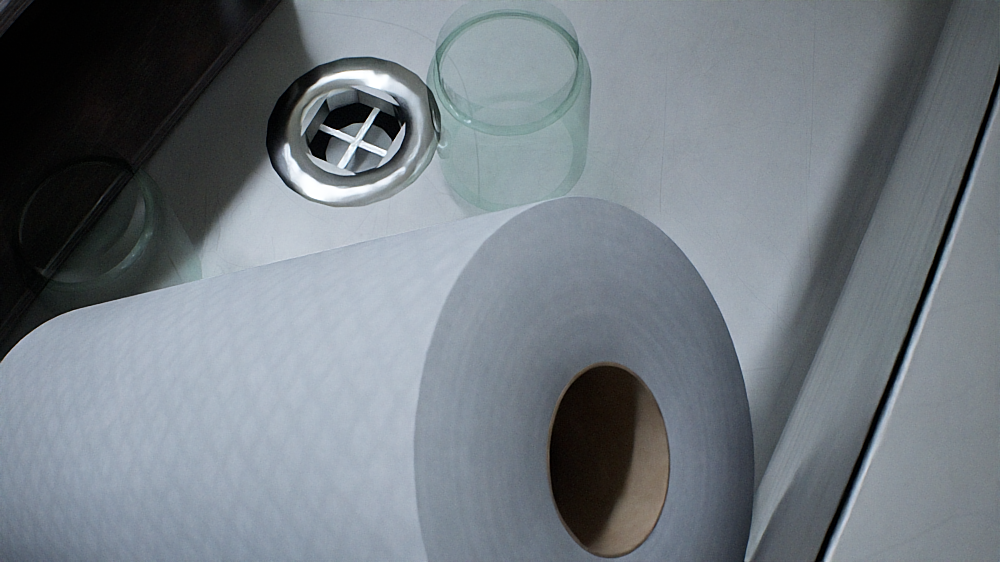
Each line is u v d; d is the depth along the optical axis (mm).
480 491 252
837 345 356
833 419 260
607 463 312
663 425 299
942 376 181
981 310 185
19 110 547
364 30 568
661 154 536
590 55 558
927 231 230
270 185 538
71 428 344
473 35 564
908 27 551
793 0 566
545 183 533
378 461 247
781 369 487
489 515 253
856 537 173
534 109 547
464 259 258
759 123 541
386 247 293
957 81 309
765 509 349
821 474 232
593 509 309
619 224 295
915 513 173
